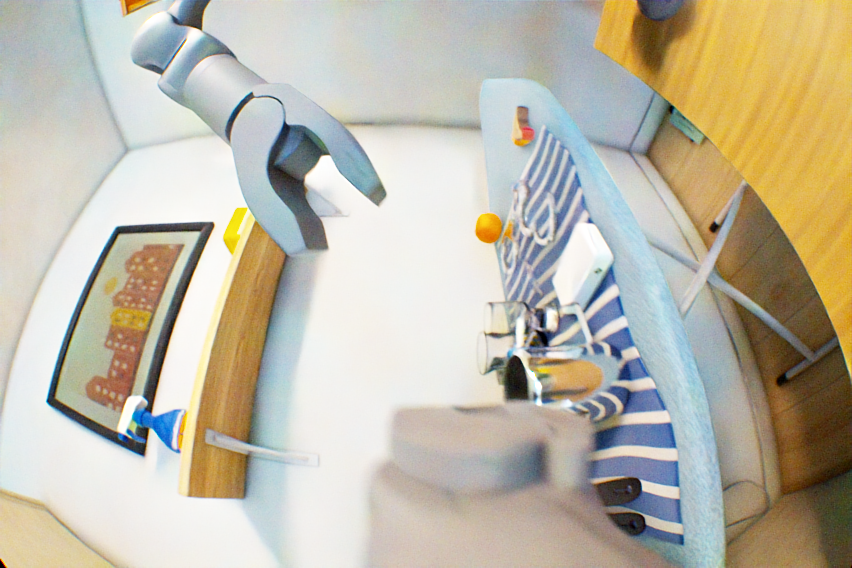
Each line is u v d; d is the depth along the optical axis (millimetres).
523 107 476
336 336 639
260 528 387
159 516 339
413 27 864
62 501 237
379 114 1126
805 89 100
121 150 1004
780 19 94
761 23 119
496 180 686
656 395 193
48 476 253
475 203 907
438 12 823
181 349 572
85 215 793
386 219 845
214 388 398
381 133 1106
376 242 795
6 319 373
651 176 1109
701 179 894
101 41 598
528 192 490
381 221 839
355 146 208
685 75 252
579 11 780
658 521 148
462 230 840
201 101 210
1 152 296
